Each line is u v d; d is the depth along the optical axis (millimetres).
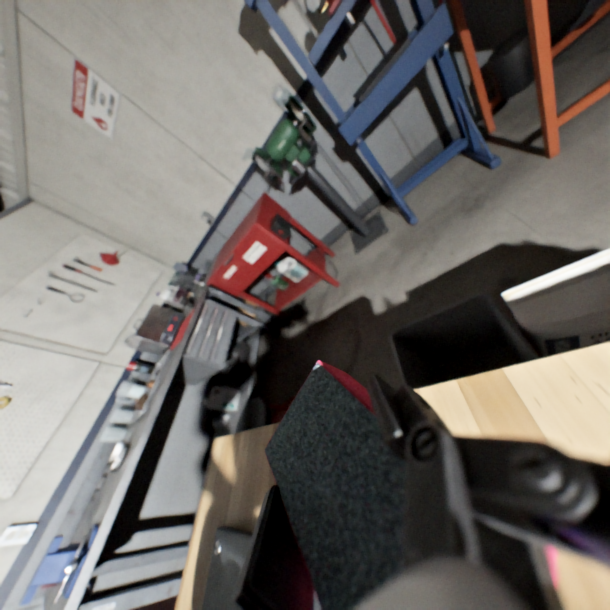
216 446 503
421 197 1633
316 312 1973
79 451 1423
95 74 1324
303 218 2093
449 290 1151
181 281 2267
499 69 1113
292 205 1990
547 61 816
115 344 1828
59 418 1415
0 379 1329
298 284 2078
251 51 1265
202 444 1917
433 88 1398
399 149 1659
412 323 823
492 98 1440
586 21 1077
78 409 1508
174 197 1917
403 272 1436
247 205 1984
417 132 1578
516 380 183
